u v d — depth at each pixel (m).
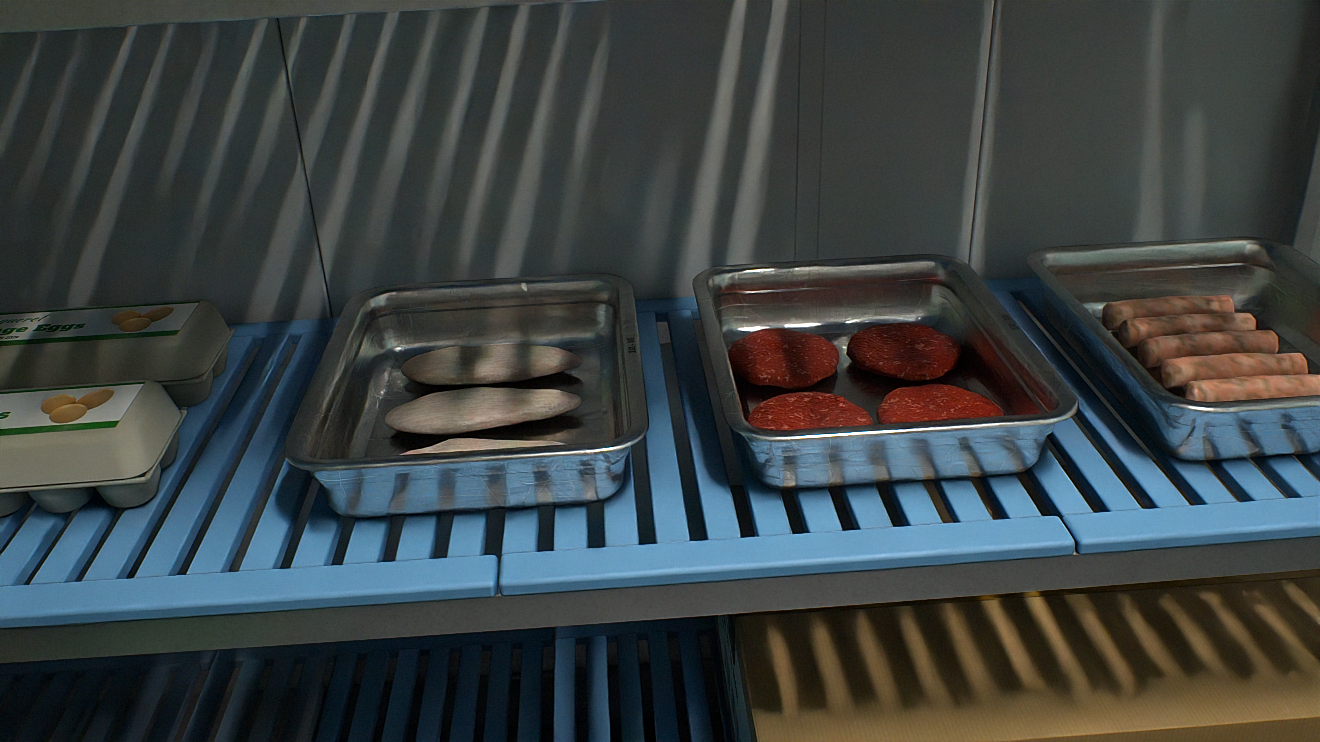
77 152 1.073
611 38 1.059
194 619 0.759
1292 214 1.162
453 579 0.765
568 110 1.088
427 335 1.066
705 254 1.168
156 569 0.786
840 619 1.046
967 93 1.107
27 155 1.071
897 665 0.989
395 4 0.583
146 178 1.090
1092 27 1.085
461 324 1.064
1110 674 0.969
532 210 1.133
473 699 1.247
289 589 0.761
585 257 1.161
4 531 0.838
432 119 1.083
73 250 1.119
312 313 1.169
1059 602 1.055
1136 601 1.052
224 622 0.762
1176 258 1.089
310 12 0.582
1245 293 1.101
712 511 0.827
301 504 0.867
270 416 0.975
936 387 0.941
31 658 0.766
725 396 0.846
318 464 0.779
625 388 0.870
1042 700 0.945
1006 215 1.171
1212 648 0.992
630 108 1.092
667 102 1.091
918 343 1.013
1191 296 1.057
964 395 0.928
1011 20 1.076
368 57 1.052
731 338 1.073
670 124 1.102
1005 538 0.784
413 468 0.797
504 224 1.138
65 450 0.816
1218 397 0.907
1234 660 0.977
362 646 1.330
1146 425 0.884
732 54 1.074
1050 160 1.146
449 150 1.099
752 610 0.789
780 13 1.059
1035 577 0.793
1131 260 1.086
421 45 1.050
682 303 1.156
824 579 0.780
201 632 0.765
